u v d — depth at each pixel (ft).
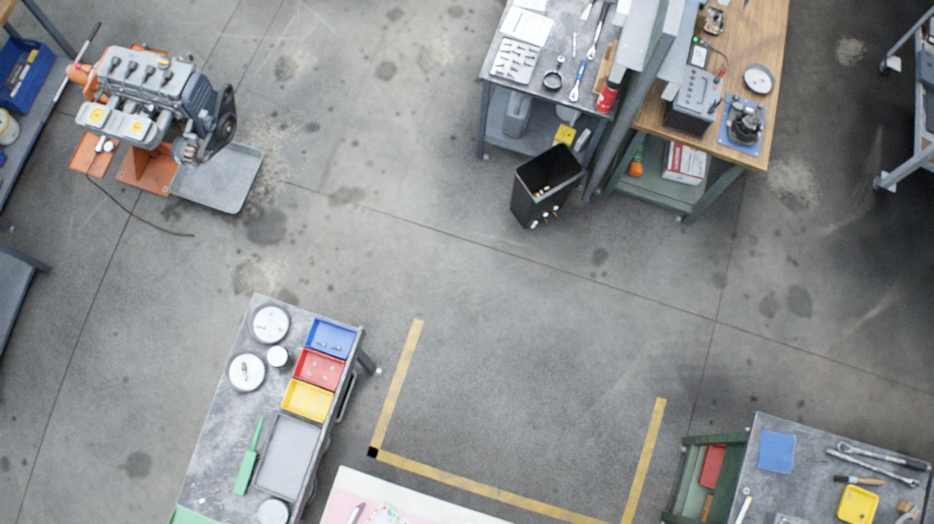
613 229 11.305
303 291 10.903
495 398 10.521
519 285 11.011
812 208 11.515
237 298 10.844
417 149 11.609
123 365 10.489
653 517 10.063
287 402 7.556
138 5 12.388
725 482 8.403
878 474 7.476
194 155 8.760
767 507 7.374
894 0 12.976
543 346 10.755
